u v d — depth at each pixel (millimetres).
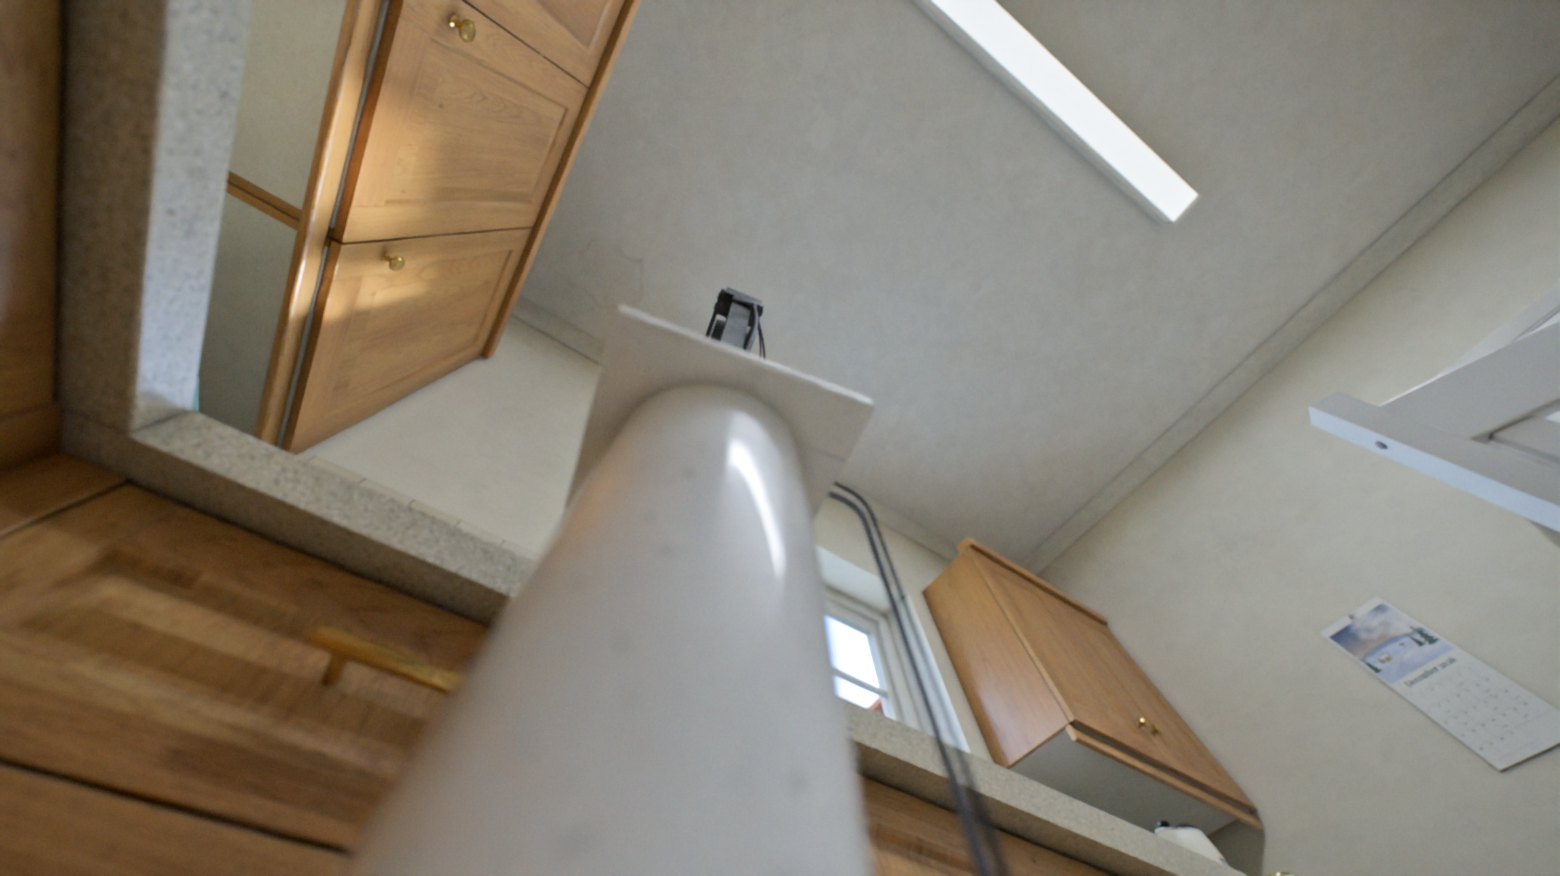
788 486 219
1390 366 1767
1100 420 2288
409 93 743
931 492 2454
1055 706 1361
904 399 2235
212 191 276
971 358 2153
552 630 120
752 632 127
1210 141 1800
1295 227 1930
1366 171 1846
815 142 1792
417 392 1318
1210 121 1773
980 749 1452
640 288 2013
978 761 517
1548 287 1530
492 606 372
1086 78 1714
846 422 294
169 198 258
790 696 118
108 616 265
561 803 83
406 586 363
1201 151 1814
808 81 1712
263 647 291
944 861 444
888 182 1851
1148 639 2000
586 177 1836
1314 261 1986
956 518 2524
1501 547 1362
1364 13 1641
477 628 369
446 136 874
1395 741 1353
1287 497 1837
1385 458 1657
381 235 854
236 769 246
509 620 136
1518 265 1612
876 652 1849
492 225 1205
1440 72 1714
